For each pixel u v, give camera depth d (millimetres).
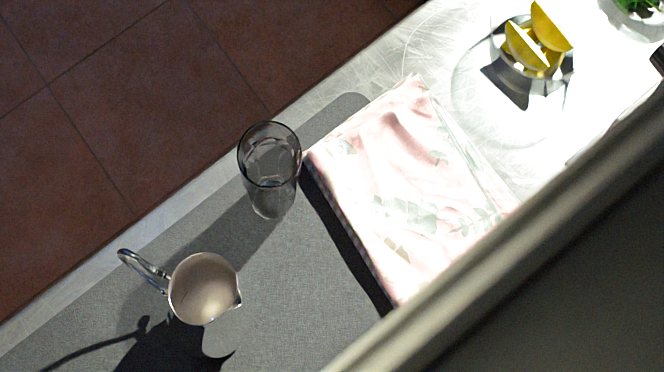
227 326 872
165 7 2119
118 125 2025
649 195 268
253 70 2070
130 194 1974
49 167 1992
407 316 279
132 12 2114
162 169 1993
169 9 2117
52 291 979
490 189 1013
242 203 1008
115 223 1953
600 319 256
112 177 1986
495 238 282
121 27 2102
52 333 961
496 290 212
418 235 989
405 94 1039
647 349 254
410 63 1067
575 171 292
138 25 2104
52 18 2107
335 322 967
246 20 2110
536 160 1030
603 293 258
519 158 1031
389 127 1025
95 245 1937
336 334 963
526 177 1023
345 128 1025
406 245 985
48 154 2002
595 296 258
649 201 267
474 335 255
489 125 1043
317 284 980
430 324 179
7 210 1960
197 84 2058
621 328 255
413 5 2126
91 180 1983
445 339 219
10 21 2104
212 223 1000
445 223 993
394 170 1012
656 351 253
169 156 2003
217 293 957
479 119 1045
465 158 1021
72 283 981
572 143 1037
